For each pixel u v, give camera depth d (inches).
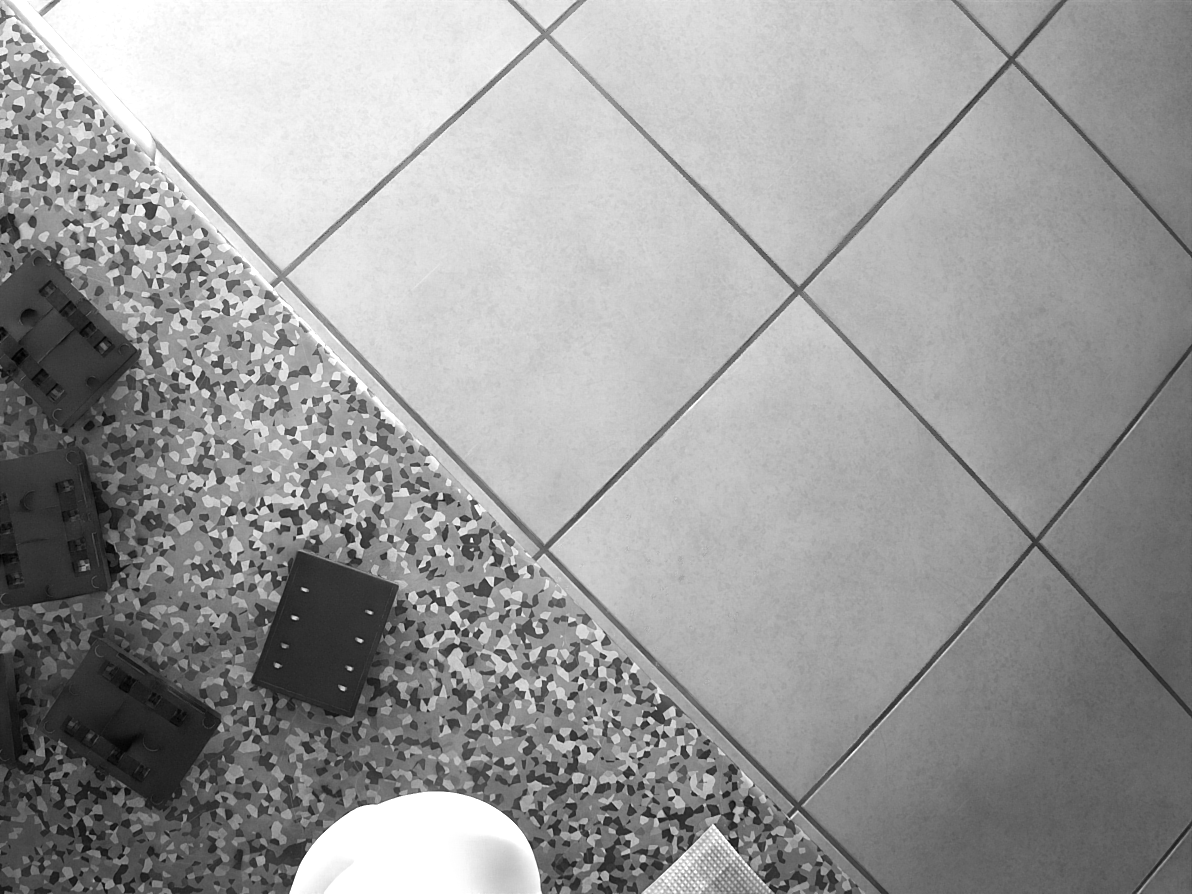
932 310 56.10
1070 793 52.17
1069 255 56.80
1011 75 58.33
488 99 57.18
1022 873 51.44
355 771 18.23
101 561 17.85
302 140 56.55
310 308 55.25
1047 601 53.80
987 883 51.34
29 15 24.56
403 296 55.43
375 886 16.56
